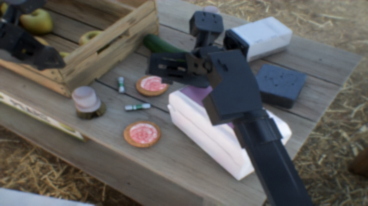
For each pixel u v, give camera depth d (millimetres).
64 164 1451
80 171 1428
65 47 932
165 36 973
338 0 2186
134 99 820
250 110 430
